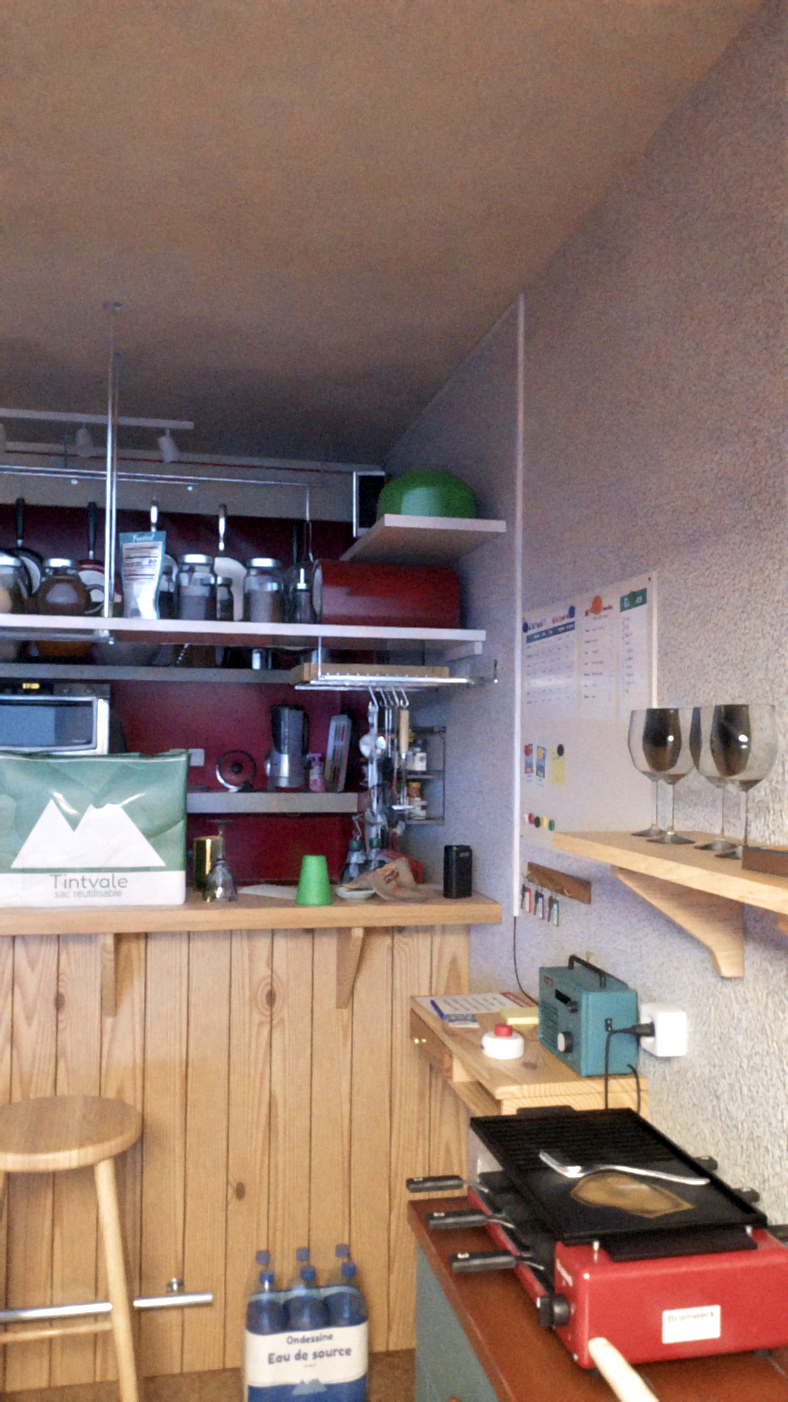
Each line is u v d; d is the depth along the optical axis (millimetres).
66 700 3870
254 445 3715
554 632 2164
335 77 1635
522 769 2340
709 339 1588
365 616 2714
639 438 1815
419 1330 1474
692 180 1648
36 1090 2513
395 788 3214
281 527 4511
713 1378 1096
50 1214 2513
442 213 2055
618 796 1851
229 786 4395
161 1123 2570
